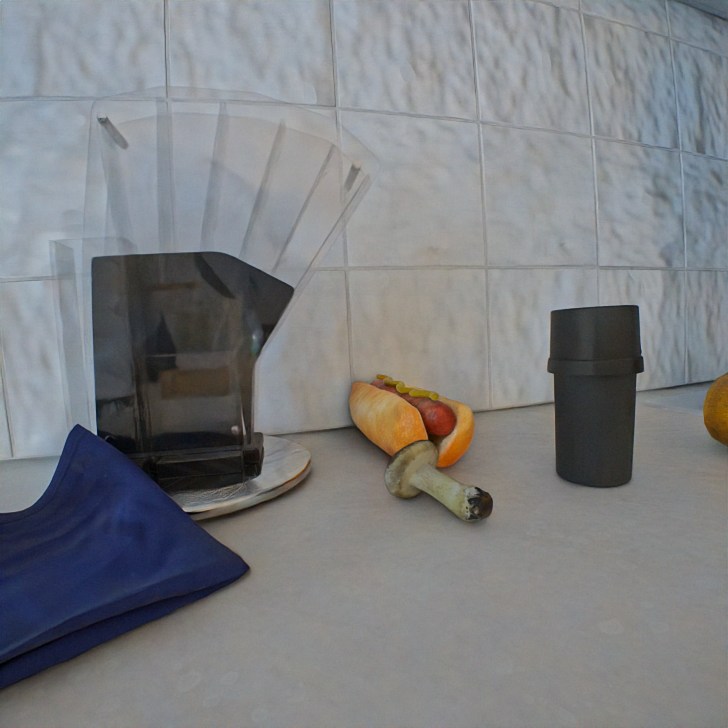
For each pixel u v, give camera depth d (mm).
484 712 87
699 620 107
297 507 213
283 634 118
